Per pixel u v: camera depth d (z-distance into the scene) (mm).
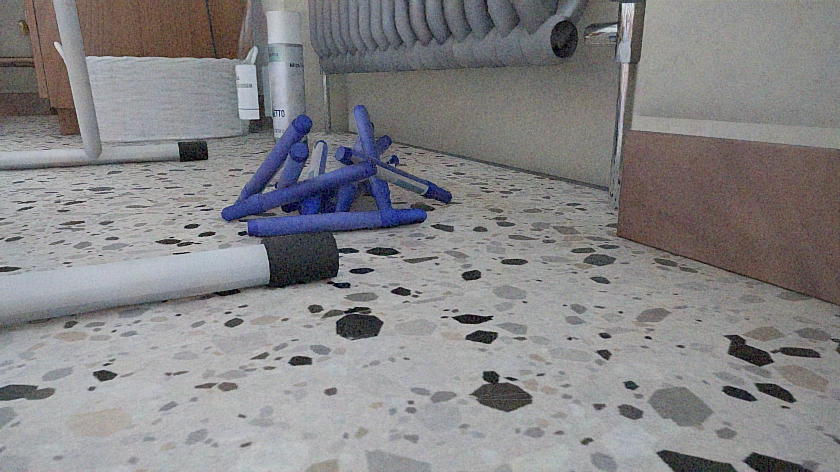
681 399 209
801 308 292
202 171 746
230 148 1005
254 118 1043
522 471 170
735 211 339
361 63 969
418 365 234
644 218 401
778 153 312
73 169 766
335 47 1060
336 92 1323
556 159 701
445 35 706
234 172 737
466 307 294
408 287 323
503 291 317
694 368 231
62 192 605
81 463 174
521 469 171
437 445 183
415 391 215
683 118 374
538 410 202
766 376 225
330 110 1248
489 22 625
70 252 391
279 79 938
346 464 174
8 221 479
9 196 584
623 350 247
